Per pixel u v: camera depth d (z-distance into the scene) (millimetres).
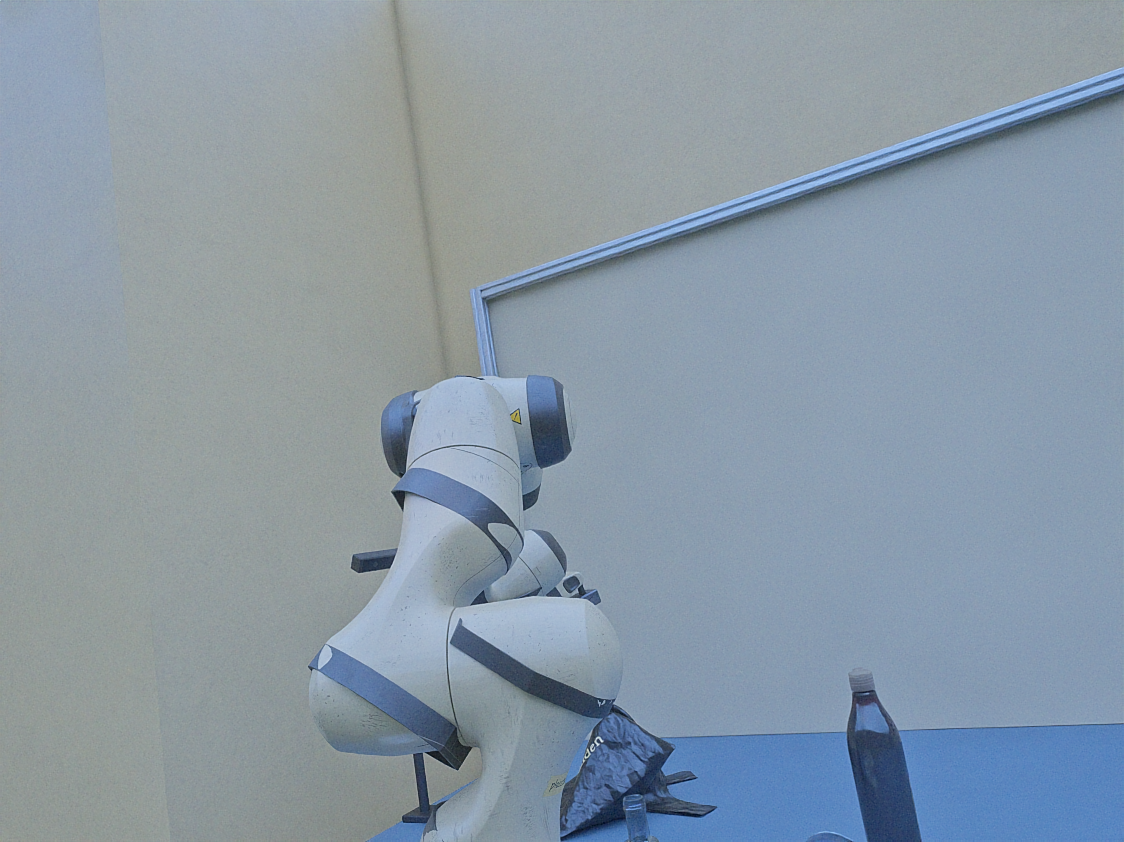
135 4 1586
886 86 1700
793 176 1784
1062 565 1470
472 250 2189
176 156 1595
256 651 1521
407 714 634
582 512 1929
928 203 1604
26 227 1596
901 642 1589
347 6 2167
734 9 1867
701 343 1811
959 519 1552
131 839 1358
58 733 1469
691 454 1809
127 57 1546
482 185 2183
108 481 1433
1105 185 1467
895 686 1590
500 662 633
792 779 1397
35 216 1583
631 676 1851
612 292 1920
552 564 1244
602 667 643
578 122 2050
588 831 1303
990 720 1511
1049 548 1480
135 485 1396
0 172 1651
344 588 1739
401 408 899
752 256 1766
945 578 1558
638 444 1870
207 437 1525
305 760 1565
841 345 1669
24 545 1548
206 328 1573
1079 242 1481
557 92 2084
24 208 1603
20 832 1511
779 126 1804
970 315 1560
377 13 2279
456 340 2200
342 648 674
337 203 1972
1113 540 1435
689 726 1781
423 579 696
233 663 1475
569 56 2072
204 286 1589
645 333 1875
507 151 2149
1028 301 1515
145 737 1353
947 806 1176
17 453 1574
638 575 1855
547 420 897
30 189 1596
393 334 2052
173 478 1448
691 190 1897
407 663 649
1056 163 1504
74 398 1493
